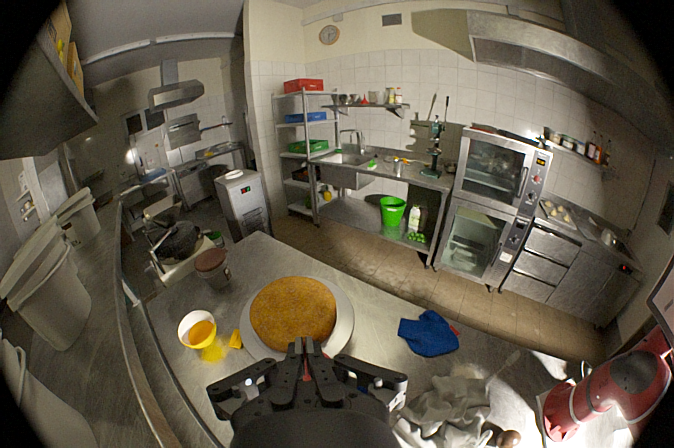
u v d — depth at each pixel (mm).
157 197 3293
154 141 2834
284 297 501
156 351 464
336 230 2692
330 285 603
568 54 342
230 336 561
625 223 709
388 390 104
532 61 801
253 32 1516
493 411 309
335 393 88
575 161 1033
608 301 716
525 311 1400
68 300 90
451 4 959
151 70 2066
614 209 808
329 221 2886
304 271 811
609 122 537
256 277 786
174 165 3339
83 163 1657
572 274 1000
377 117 2195
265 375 124
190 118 2781
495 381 379
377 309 649
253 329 476
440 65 1465
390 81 1862
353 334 577
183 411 327
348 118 2416
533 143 972
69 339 76
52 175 661
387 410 81
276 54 1902
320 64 2174
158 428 66
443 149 1942
